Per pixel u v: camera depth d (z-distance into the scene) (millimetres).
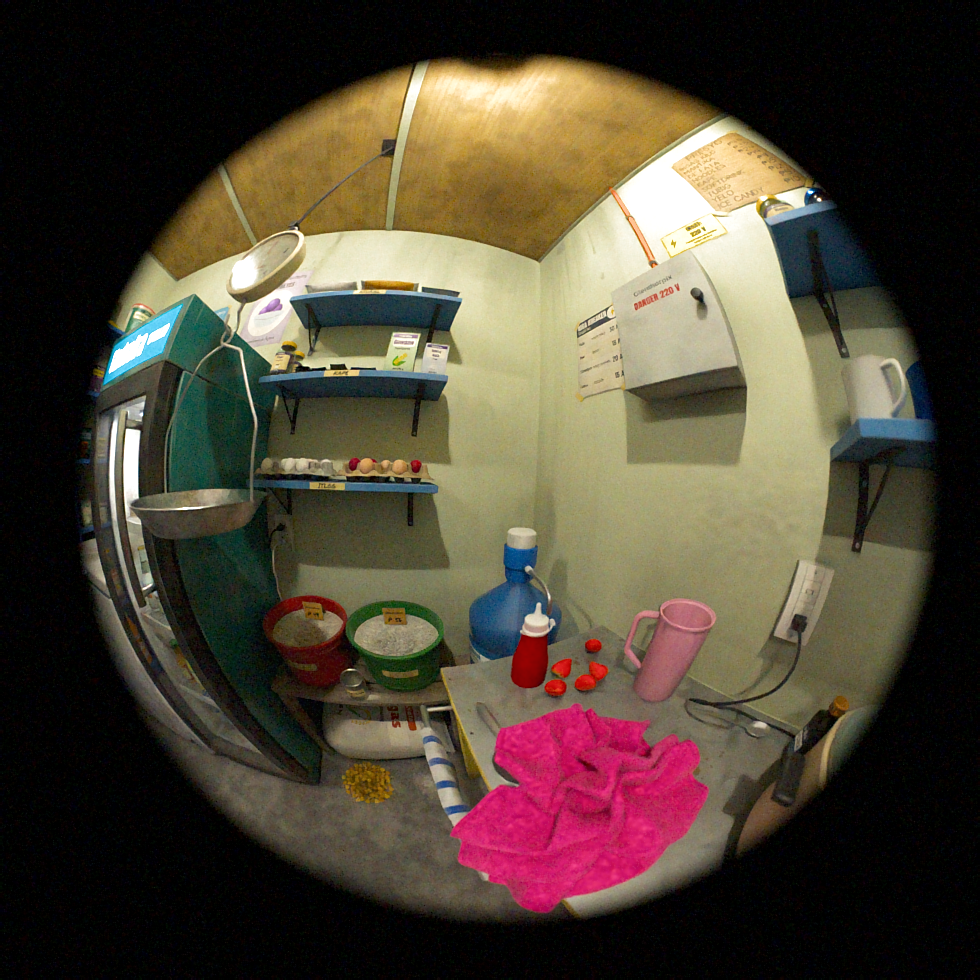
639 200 240
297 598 525
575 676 365
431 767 160
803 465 144
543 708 282
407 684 467
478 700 299
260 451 443
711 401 314
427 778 344
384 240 538
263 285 119
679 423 394
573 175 261
